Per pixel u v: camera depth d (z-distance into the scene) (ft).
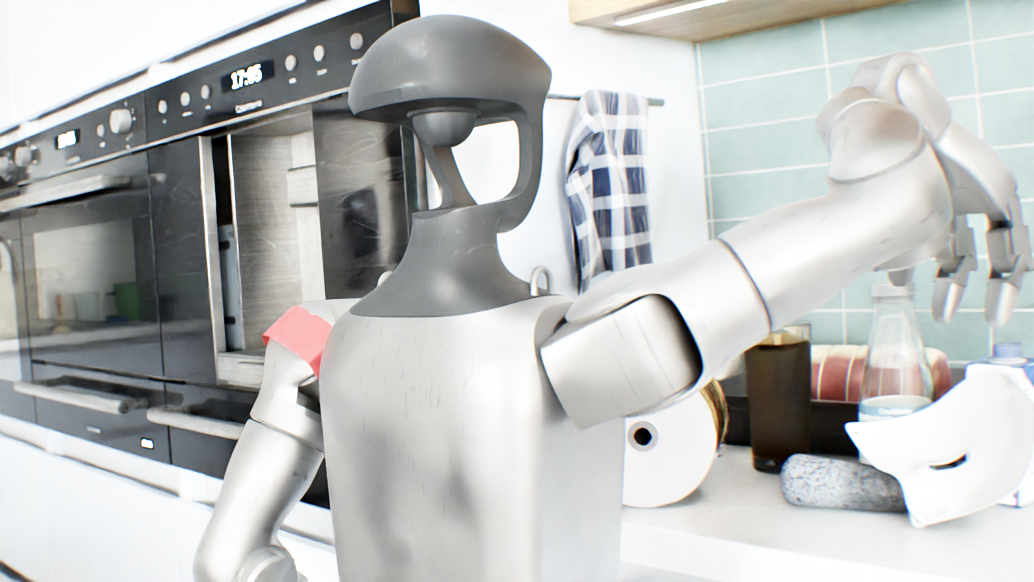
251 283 4.874
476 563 2.019
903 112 1.943
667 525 2.765
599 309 1.882
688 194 4.615
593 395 1.913
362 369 2.241
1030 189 3.453
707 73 4.619
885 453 2.669
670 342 1.858
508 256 3.872
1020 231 2.237
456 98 2.094
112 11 5.389
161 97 4.995
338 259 3.923
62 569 6.662
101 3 5.498
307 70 3.994
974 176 2.221
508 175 3.882
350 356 2.278
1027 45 3.407
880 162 1.810
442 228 2.201
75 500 6.344
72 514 6.410
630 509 2.970
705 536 2.624
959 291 2.420
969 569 2.095
